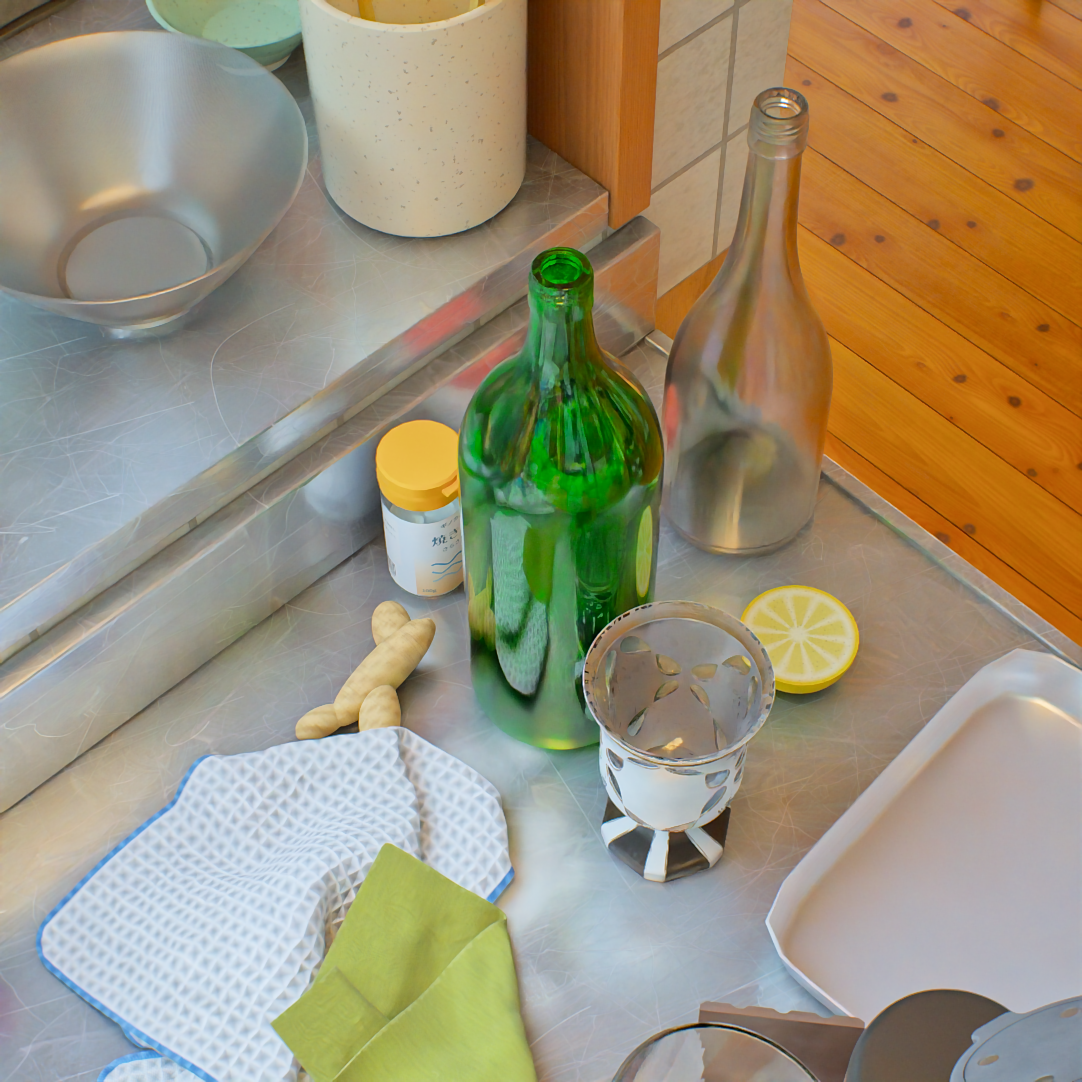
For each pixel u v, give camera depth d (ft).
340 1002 3.170
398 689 3.632
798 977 3.227
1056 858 3.415
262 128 3.872
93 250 3.664
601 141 3.696
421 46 3.313
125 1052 3.235
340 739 3.472
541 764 3.539
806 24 8.669
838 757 3.543
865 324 7.657
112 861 3.424
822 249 7.888
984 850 3.425
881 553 3.800
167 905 3.337
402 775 3.433
